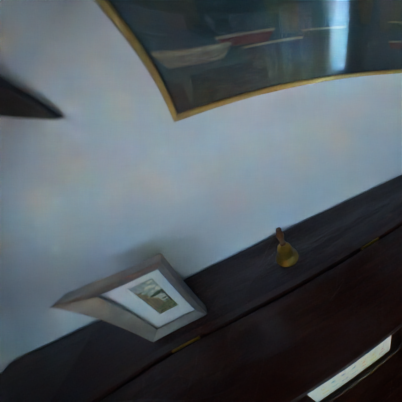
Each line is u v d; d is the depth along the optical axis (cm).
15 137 23.2
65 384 34.4
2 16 20.1
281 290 48.0
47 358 37.2
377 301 46.2
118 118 25.3
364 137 58.3
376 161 67.4
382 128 60.1
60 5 20.5
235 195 45.7
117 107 24.7
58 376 35.2
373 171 69.6
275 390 32.8
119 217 32.1
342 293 47.7
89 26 21.3
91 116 24.2
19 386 35.3
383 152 66.8
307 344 39.5
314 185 58.2
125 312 32.3
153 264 31.3
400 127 64.3
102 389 33.2
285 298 46.6
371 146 62.0
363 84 47.4
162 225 38.2
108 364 35.3
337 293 47.7
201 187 39.6
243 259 53.7
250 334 40.3
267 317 43.3
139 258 38.4
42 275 31.7
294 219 61.4
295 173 52.2
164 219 37.8
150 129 28.1
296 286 49.2
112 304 30.7
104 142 25.9
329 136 51.4
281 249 50.3
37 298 33.4
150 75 24.7
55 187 26.3
